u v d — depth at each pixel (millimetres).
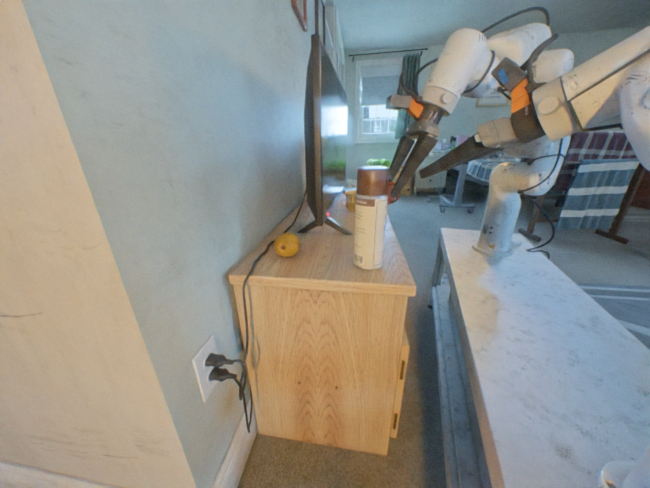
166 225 387
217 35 504
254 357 639
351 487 634
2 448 575
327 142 684
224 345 577
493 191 839
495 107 3910
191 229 447
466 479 522
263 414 719
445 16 2931
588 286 1464
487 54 467
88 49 268
